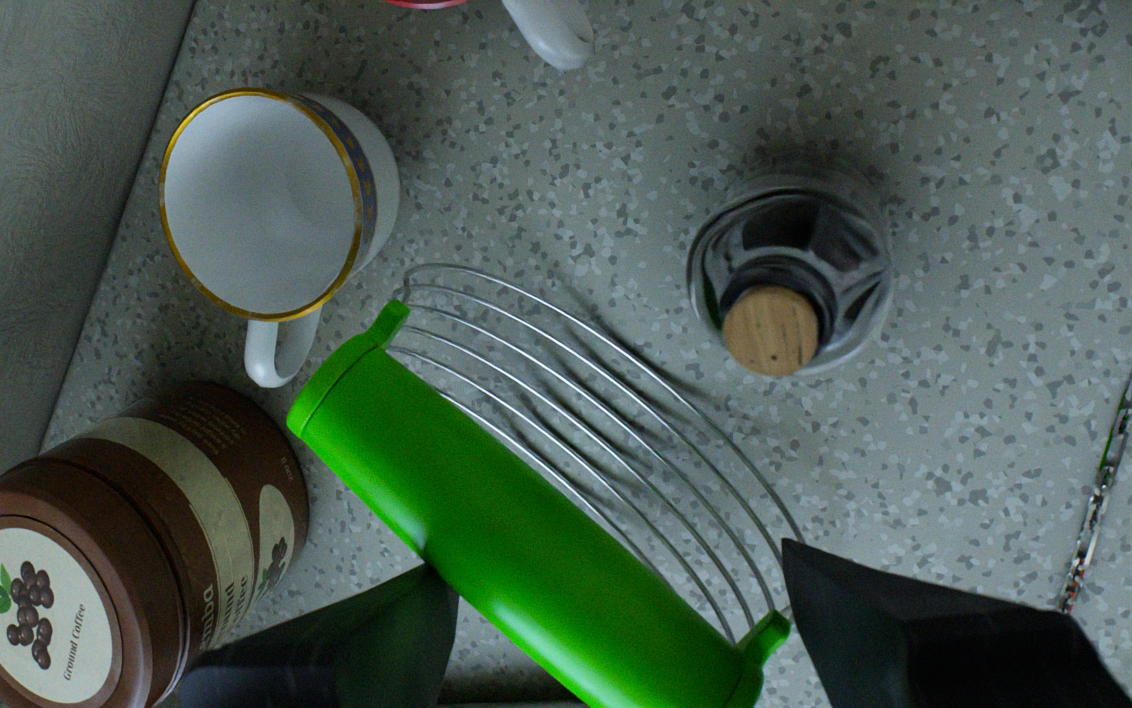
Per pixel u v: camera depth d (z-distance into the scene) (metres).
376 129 0.298
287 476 0.345
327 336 0.341
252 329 0.294
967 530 0.261
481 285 0.313
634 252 0.291
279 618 0.367
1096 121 0.236
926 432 0.263
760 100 0.270
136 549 0.284
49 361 0.389
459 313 0.318
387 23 0.315
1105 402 0.242
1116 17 0.230
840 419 0.272
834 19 0.259
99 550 0.279
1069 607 0.250
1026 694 0.143
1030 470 0.252
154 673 0.280
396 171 0.297
